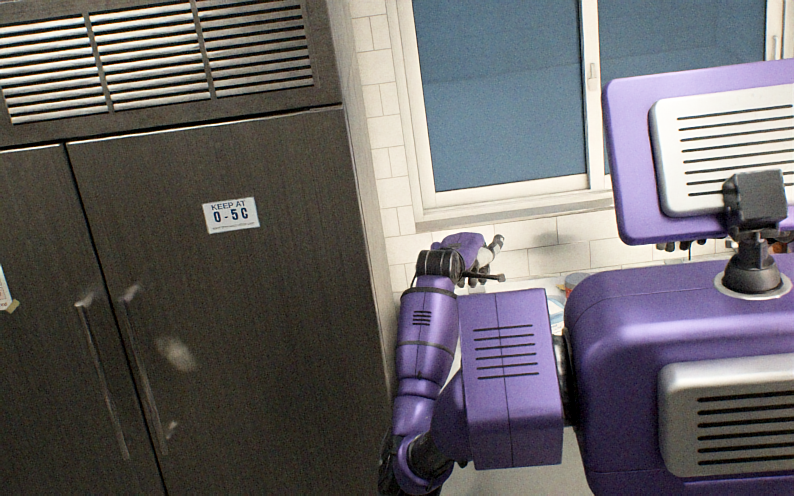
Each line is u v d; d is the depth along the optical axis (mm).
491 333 1251
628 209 1250
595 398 1192
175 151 1965
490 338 1246
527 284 2723
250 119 1938
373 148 2731
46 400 2222
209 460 2295
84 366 2183
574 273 2619
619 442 1214
